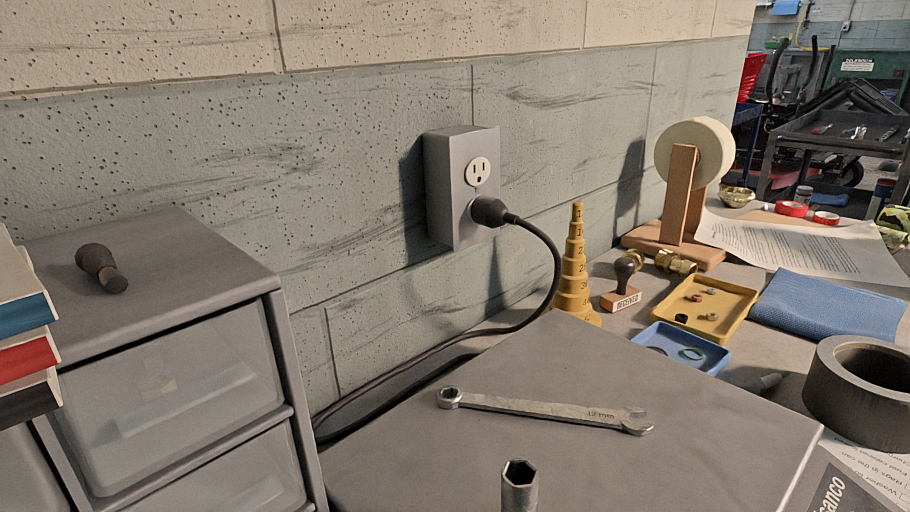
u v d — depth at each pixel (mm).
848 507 336
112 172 318
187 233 296
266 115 376
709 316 617
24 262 176
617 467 338
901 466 416
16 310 152
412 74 458
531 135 606
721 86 980
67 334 198
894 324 595
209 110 347
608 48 668
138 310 214
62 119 293
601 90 686
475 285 613
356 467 344
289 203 409
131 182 327
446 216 494
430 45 463
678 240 781
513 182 608
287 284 430
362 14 407
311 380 478
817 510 329
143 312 212
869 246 807
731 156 729
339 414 491
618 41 680
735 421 374
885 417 418
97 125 306
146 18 308
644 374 427
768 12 6733
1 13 264
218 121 354
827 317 617
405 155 480
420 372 548
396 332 540
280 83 376
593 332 488
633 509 308
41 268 256
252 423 260
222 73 346
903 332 593
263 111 374
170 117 332
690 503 311
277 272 420
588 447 355
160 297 224
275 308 246
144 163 329
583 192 729
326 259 450
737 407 387
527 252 672
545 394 407
